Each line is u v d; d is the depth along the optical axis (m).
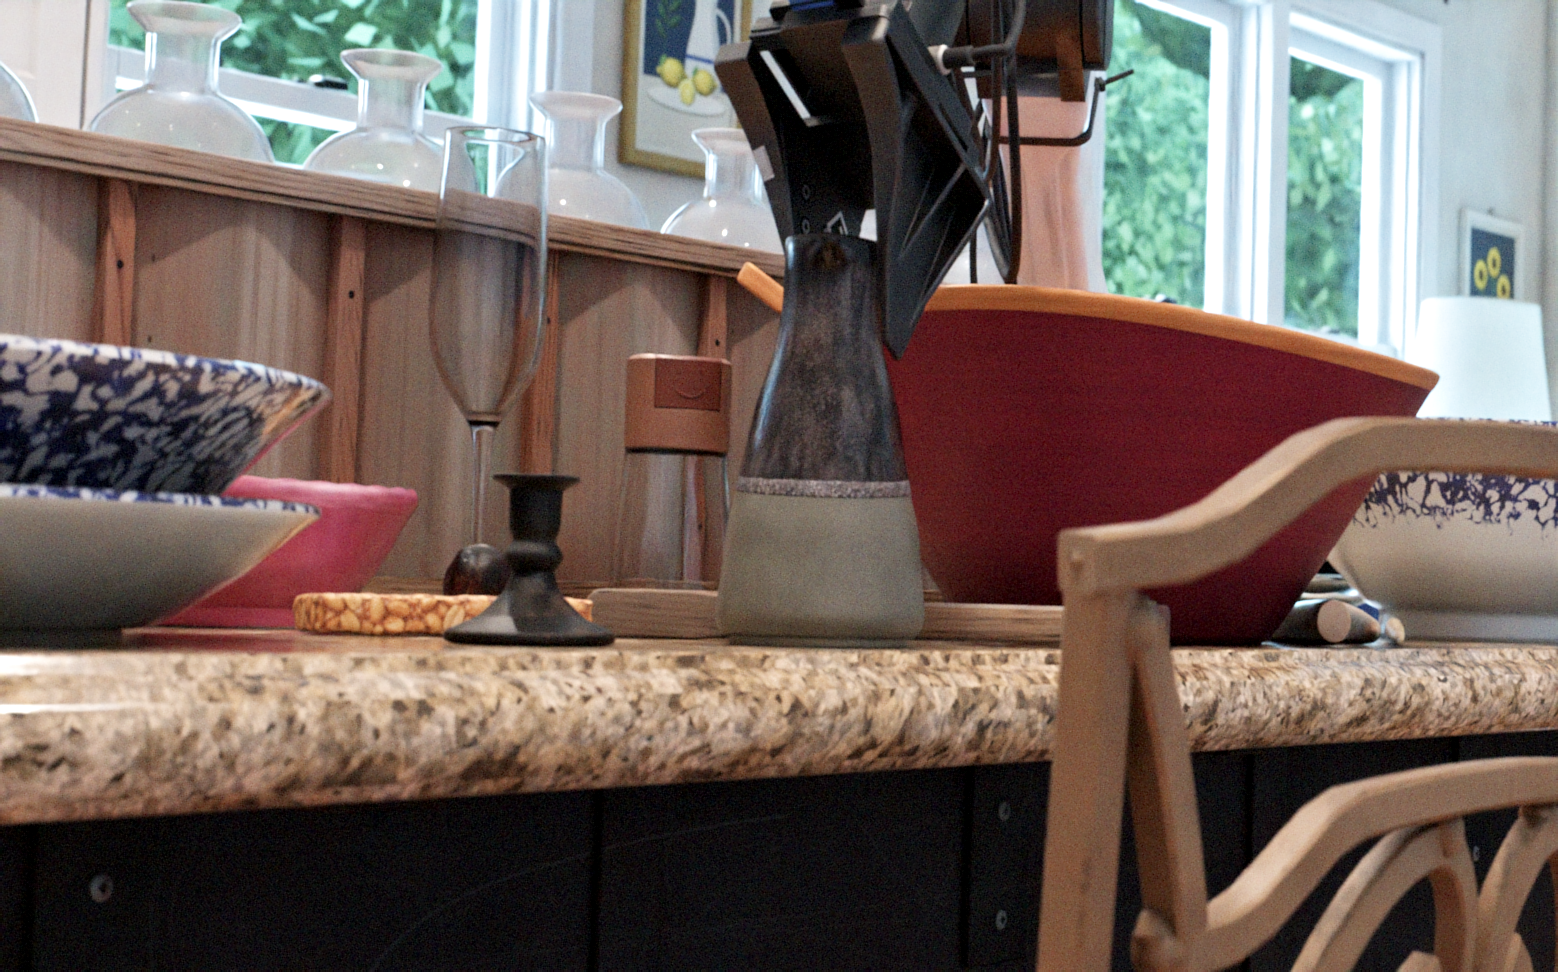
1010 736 1.110
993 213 1.598
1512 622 1.757
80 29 3.227
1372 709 1.356
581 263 1.520
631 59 4.357
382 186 1.389
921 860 1.402
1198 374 1.300
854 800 1.359
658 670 0.965
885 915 1.377
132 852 1.010
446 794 0.874
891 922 1.381
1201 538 0.690
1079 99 1.531
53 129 1.234
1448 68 6.717
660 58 4.423
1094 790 0.674
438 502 1.424
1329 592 2.150
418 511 1.416
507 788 0.894
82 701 0.761
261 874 1.063
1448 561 1.719
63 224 1.251
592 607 1.159
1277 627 1.444
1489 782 0.826
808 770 1.017
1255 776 1.665
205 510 0.861
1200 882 0.713
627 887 1.222
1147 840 0.703
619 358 1.536
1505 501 1.697
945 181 1.178
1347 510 1.422
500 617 1.013
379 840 1.112
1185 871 0.706
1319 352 1.325
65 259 1.251
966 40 1.507
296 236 1.358
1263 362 1.310
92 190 1.267
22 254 1.228
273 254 1.343
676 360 1.377
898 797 1.387
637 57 4.372
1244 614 1.390
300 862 1.079
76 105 3.221
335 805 0.891
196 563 0.892
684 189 4.478
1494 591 1.735
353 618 1.094
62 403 0.819
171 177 1.288
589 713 0.915
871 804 1.370
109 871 1.002
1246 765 1.664
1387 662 1.402
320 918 1.087
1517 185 7.024
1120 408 1.299
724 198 4.557
